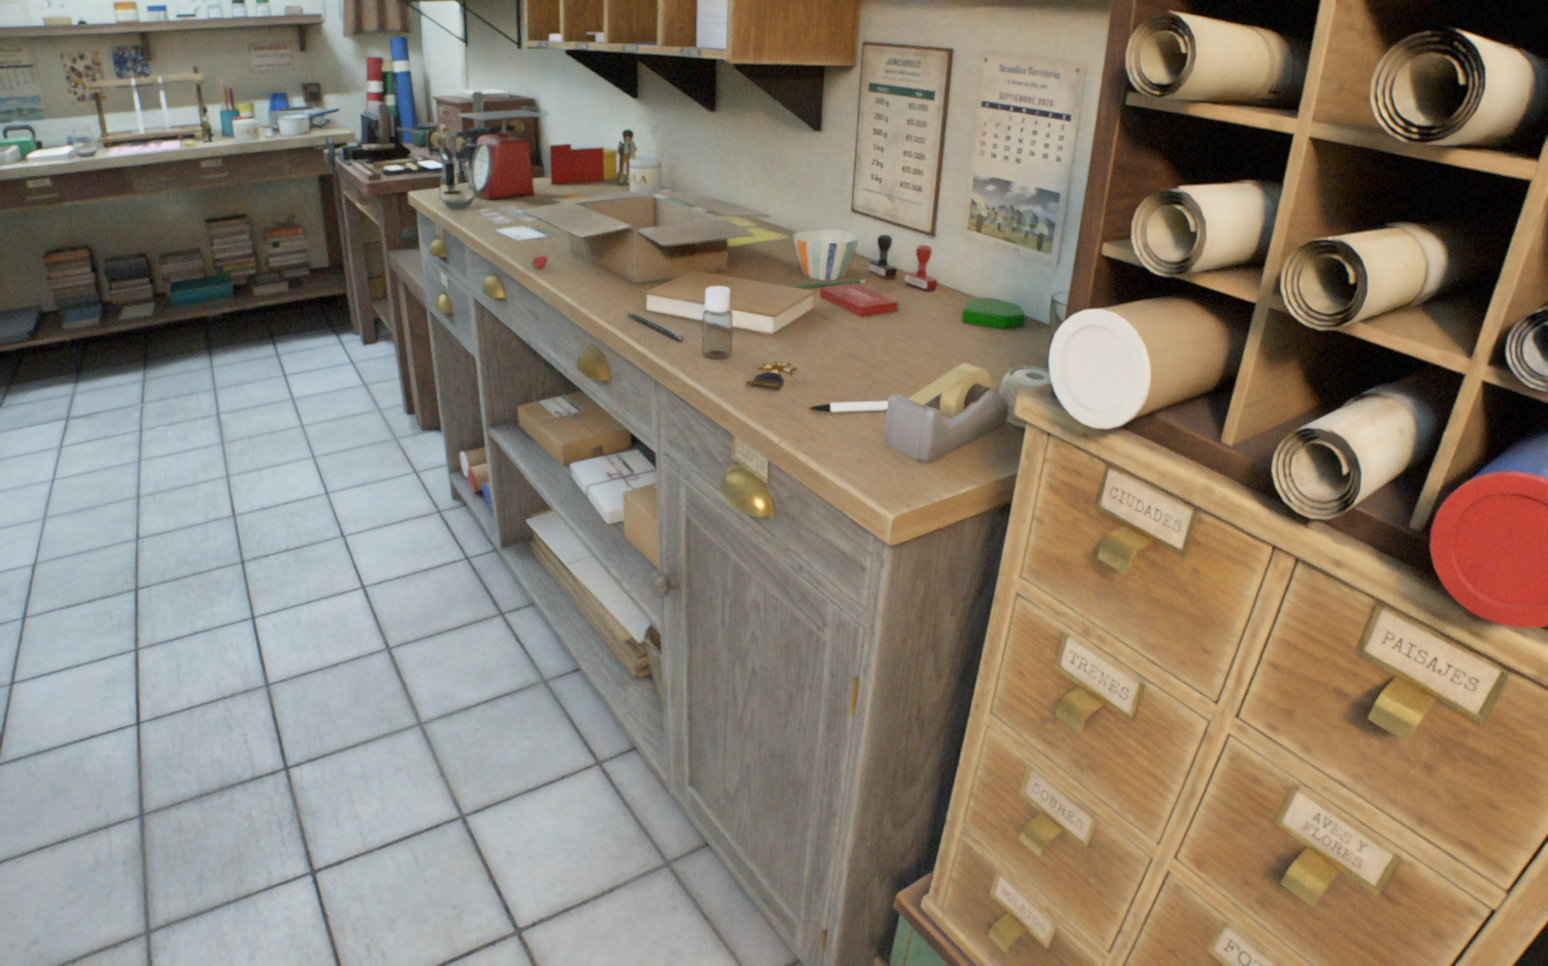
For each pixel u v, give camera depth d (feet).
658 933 4.448
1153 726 1.983
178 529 7.671
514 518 7.167
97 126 11.123
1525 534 1.135
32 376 10.846
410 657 6.347
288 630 6.505
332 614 6.732
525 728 5.784
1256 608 1.699
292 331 12.718
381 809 5.048
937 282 5.096
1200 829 1.916
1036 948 2.504
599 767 5.515
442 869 4.704
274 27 11.990
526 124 9.588
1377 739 1.519
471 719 5.820
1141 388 1.661
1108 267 1.919
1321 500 1.453
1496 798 1.344
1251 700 1.746
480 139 6.950
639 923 4.497
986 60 4.382
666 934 4.446
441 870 4.697
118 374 11.005
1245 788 1.794
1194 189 1.567
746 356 3.831
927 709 3.326
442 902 4.506
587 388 4.666
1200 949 1.971
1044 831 2.302
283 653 6.258
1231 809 1.834
